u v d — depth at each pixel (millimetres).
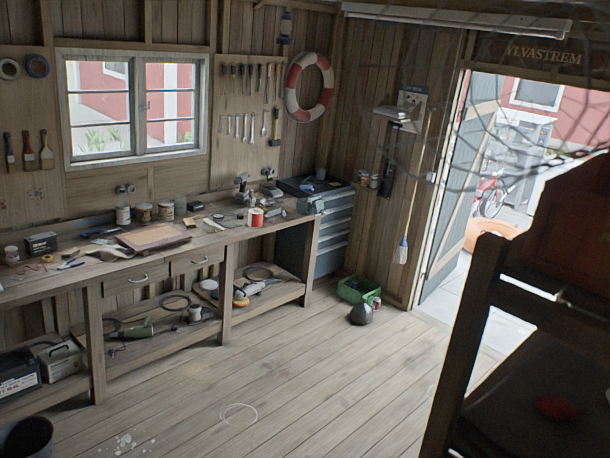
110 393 2980
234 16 3381
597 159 1007
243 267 4179
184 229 3194
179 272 2994
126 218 3092
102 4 2746
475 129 4085
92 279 2535
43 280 2449
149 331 3121
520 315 780
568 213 764
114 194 3137
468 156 4162
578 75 2990
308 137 4358
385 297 4354
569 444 924
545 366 1148
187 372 3223
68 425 2725
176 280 3818
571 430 958
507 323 4236
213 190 3772
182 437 2736
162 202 3288
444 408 917
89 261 2675
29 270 2522
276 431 2848
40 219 2839
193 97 3388
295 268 4234
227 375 3242
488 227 5800
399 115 3612
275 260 4401
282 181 4166
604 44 2866
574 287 775
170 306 3518
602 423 984
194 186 3575
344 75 4215
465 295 837
